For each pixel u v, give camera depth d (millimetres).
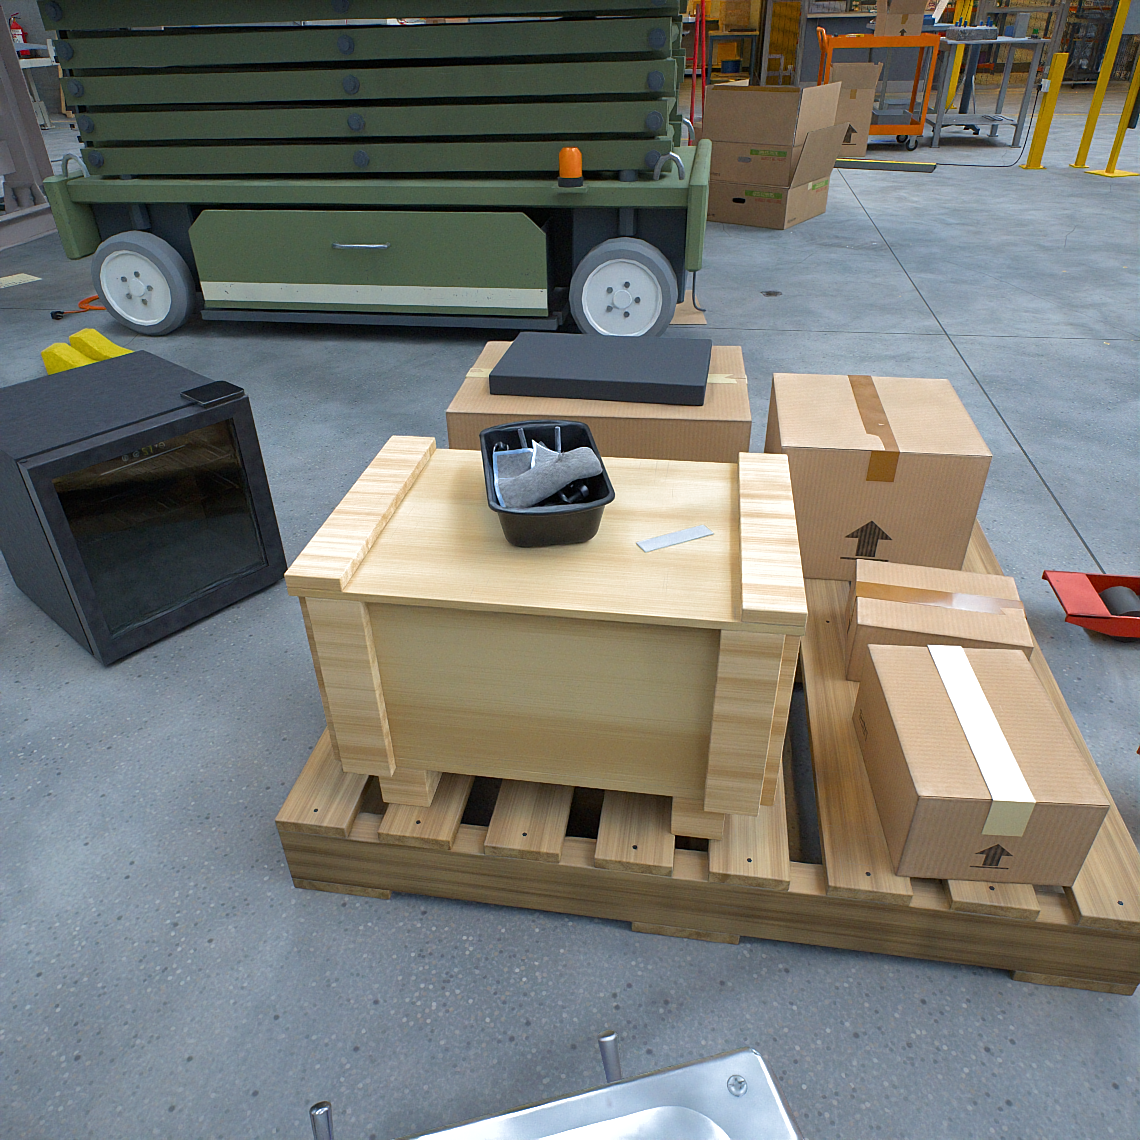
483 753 1159
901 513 1599
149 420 1666
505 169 3104
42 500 1536
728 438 1539
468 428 1592
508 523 1061
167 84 3130
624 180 3065
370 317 3376
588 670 1052
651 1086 256
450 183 3125
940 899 1118
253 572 1939
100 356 3308
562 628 1023
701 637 998
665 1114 249
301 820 1222
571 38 2853
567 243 3455
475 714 1122
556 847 1173
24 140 5493
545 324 3281
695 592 1004
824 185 5253
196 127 3195
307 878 1287
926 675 1227
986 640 1339
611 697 1069
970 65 8166
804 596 960
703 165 3212
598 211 3183
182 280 3433
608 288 3164
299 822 1219
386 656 1092
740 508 1131
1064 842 1060
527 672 1069
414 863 1226
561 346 1744
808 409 1705
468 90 2985
